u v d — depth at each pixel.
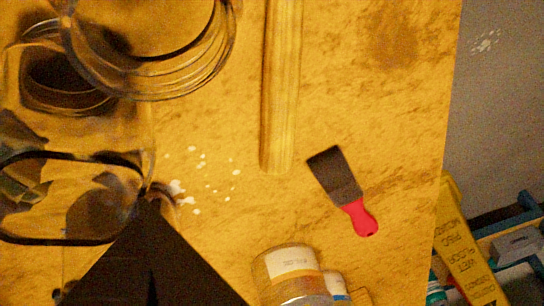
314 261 0.603
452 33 0.415
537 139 2.359
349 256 0.680
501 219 2.943
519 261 2.939
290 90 0.378
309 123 0.450
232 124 0.423
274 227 0.568
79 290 0.068
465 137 2.172
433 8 0.388
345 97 0.437
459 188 2.508
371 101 0.451
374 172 0.540
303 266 0.583
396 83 0.442
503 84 1.963
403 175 0.562
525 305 2.806
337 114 0.451
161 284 0.072
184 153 0.433
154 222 0.087
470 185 2.517
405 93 0.456
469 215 2.778
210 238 0.547
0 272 0.487
